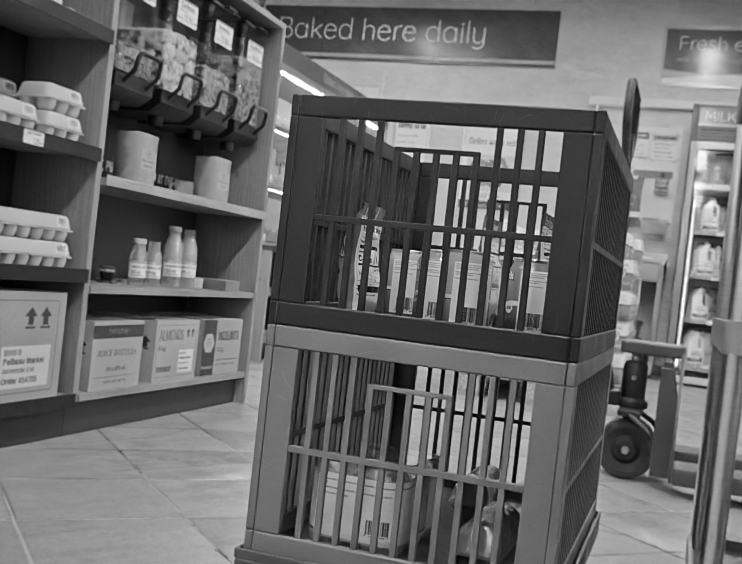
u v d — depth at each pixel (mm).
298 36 8786
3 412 2363
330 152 1355
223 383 3579
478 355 1151
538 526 1126
